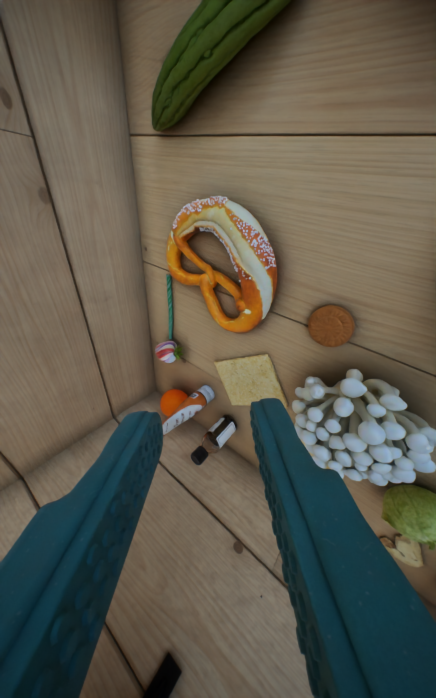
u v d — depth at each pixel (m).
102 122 0.270
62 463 0.402
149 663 0.245
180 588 0.294
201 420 0.491
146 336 0.471
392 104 0.152
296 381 0.294
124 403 0.501
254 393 0.344
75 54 0.230
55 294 0.305
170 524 0.349
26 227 0.254
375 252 0.190
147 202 0.324
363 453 0.186
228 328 0.306
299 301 0.248
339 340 0.225
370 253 0.192
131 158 0.311
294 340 0.271
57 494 0.363
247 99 0.201
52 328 0.319
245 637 0.268
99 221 0.311
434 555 0.276
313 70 0.168
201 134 0.239
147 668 0.242
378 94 0.154
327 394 0.258
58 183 0.261
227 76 0.203
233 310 0.310
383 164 0.166
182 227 0.273
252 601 0.292
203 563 0.317
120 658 0.246
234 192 0.242
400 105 0.150
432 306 0.182
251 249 0.222
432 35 0.133
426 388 0.208
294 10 0.162
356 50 0.152
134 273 0.387
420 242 0.171
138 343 0.461
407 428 0.175
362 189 0.179
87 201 0.290
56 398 0.367
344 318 0.214
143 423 0.071
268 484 0.053
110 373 0.435
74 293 0.323
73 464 0.403
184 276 0.319
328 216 0.200
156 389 0.566
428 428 0.176
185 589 0.294
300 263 0.231
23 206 0.245
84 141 0.264
